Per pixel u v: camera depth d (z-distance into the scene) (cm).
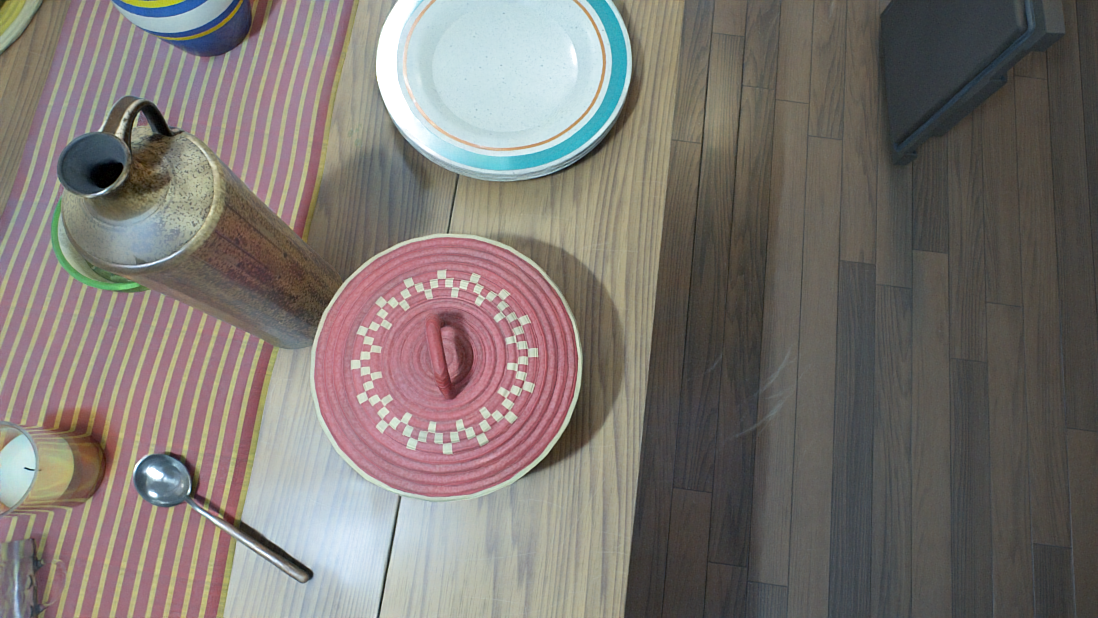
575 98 62.2
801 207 143.7
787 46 153.1
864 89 150.8
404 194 62.3
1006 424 133.3
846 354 136.1
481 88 63.0
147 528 54.6
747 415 132.8
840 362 135.7
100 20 65.8
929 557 127.0
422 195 62.3
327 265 56.0
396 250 51.0
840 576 125.9
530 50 64.1
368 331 48.4
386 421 46.9
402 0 63.5
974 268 141.0
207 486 55.5
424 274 49.7
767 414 132.9
